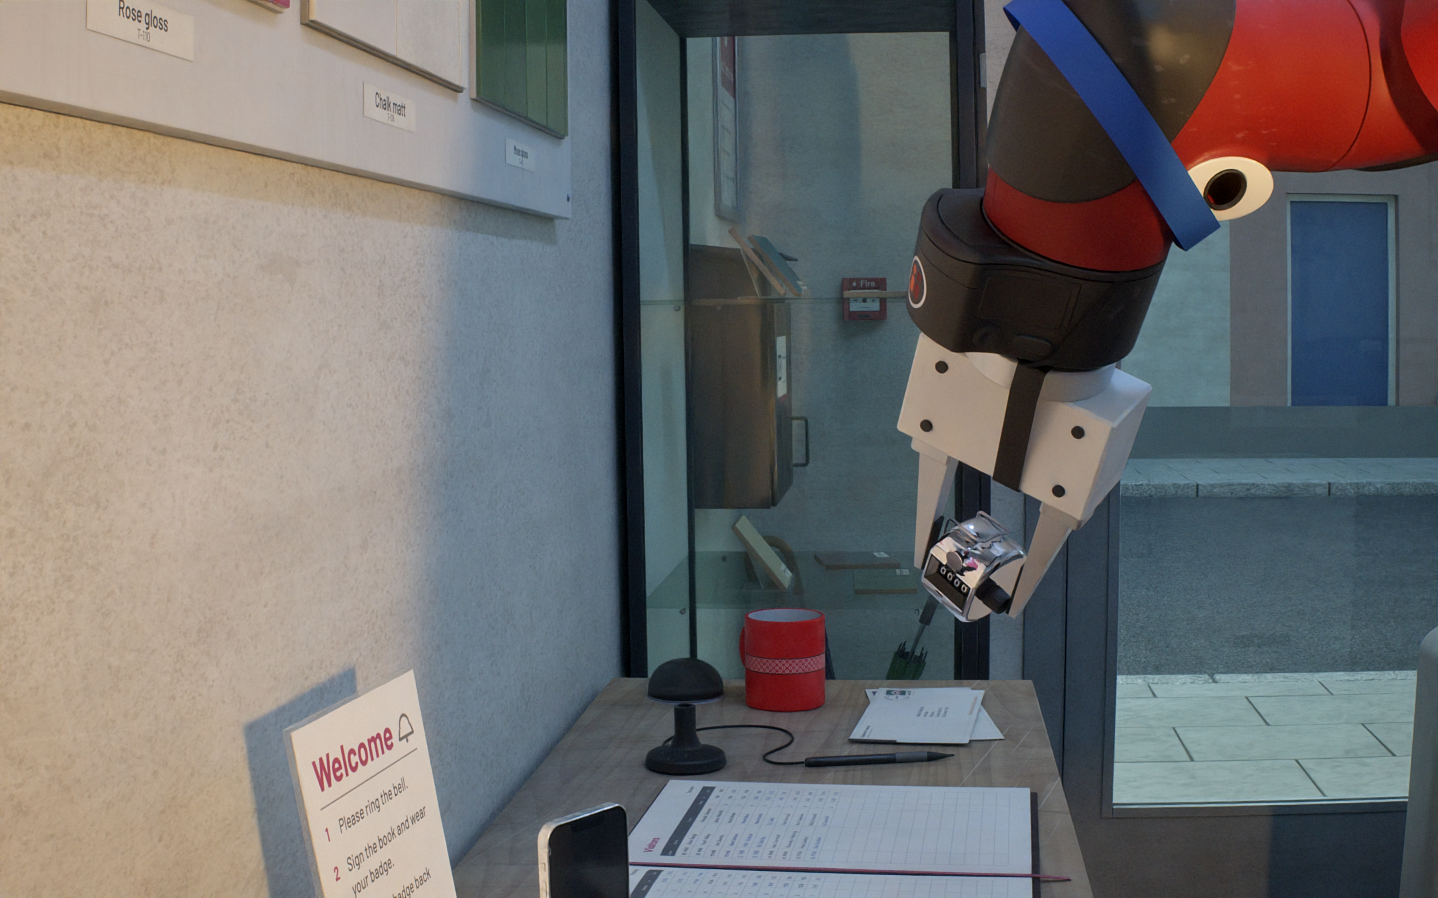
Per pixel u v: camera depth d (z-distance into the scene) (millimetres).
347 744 834
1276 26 648
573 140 1741
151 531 768
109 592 723
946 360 770
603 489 1907
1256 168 667
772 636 1688
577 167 1762
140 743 750
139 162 750
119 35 685
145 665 758
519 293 1507
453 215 1289
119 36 685
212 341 839
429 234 1225
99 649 712
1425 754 2202
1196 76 632
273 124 869
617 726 1647
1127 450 780
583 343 1796
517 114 1395
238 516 873
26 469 651
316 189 988
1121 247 683
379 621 1108
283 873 923
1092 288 696
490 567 1402
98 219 711
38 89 619
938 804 1333
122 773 730
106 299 721
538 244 1582
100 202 713
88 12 656
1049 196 671
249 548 887
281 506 935
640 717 1683
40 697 658
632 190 1937
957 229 704
